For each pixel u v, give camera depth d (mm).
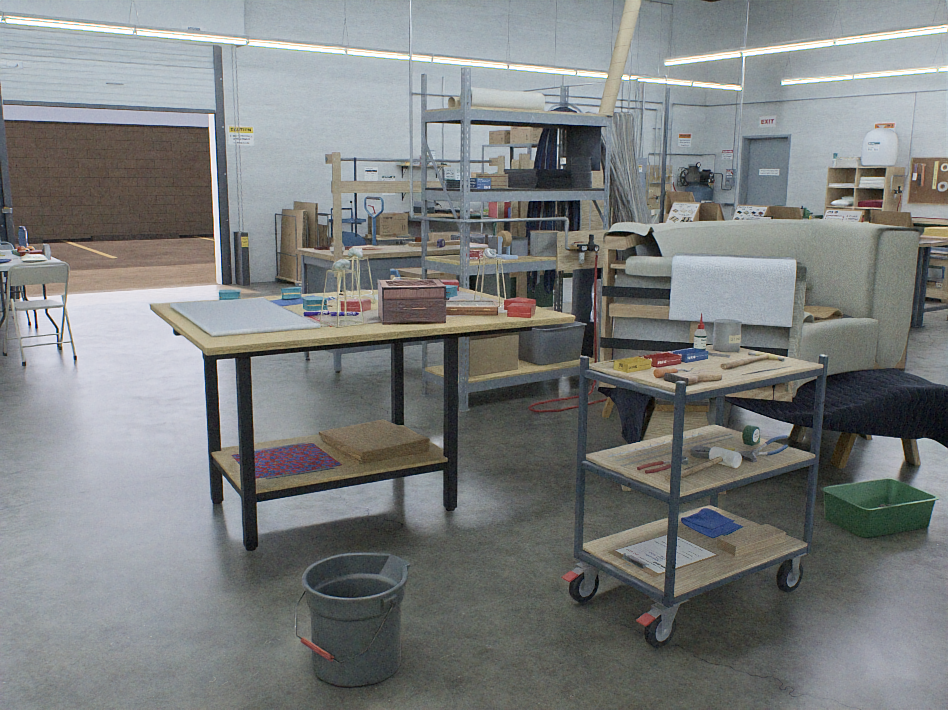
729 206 16372
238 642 2901
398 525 3867
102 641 2899
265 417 5524
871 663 2812
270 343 3204
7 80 9926
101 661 2781
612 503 4148
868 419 4213
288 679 2693
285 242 12015
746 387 2874
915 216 13541
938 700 2618
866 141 13585
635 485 2895
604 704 2582
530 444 5031
